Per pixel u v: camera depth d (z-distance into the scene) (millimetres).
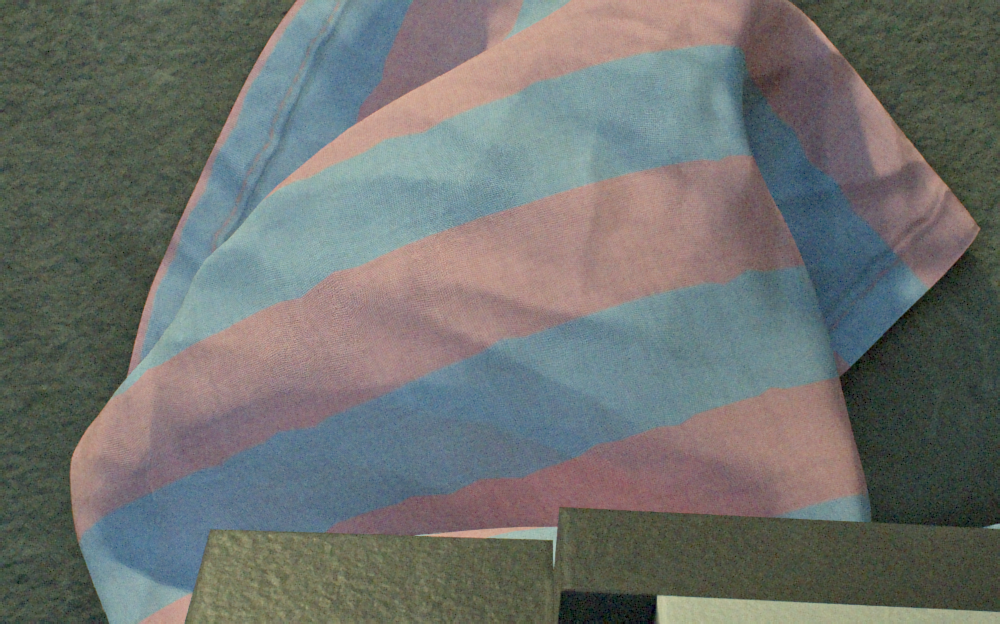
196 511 298
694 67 299
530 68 295
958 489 342
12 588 334
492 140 288
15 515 334
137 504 298
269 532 94
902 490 342
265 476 292
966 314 343
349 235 283
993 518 343
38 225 335
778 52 324
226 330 288
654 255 285
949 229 334
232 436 288
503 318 276
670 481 280
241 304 287
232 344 286
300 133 336
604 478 279
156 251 336
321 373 279
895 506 342
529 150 287
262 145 336
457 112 292
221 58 337
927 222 334
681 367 282
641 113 292
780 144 336
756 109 330
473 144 288
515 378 276
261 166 336
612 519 89
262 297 285
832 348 336
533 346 276
